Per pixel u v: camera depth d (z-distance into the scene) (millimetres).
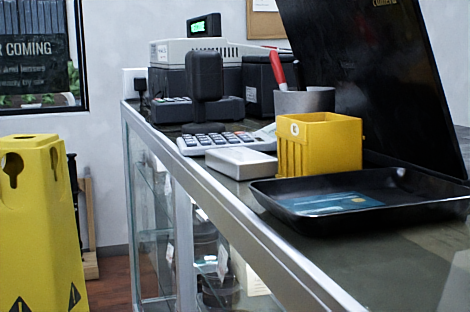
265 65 1156
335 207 503
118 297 2590
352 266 391
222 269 835
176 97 1187
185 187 784
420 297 341
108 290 2669
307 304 383
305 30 744
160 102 1119
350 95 696
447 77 2509
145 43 3000
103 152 3020
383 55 585
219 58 957
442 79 2543
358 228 447
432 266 387
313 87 722
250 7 3112
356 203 514
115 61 2973
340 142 574
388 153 664
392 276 373
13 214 992
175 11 3018
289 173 609
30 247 994
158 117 1113
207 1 3055
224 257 834
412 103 570
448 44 2486
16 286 1005
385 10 548
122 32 2962
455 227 466
